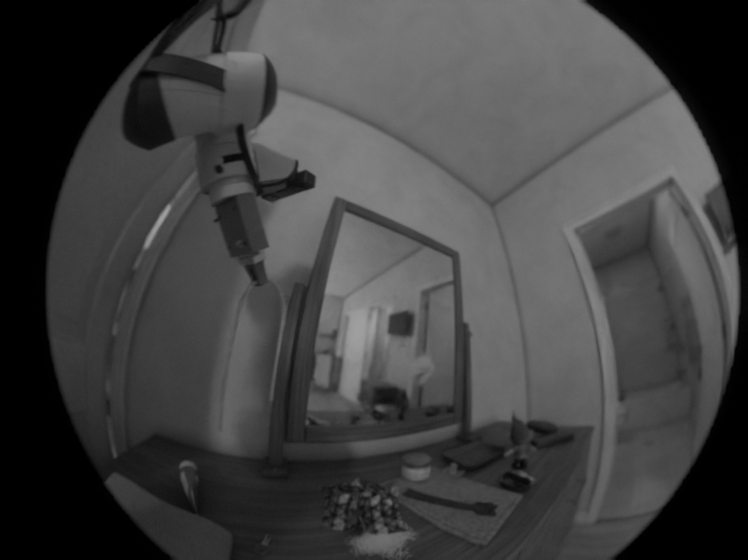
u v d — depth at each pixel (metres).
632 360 1.610
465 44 0.548
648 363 1.335
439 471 0.380
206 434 0.291
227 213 0.206
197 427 0.284
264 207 0.575
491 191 1.602
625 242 1.730
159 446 0.162
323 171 0.766
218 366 0.375
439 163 1.409
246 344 0.435
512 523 0.151
